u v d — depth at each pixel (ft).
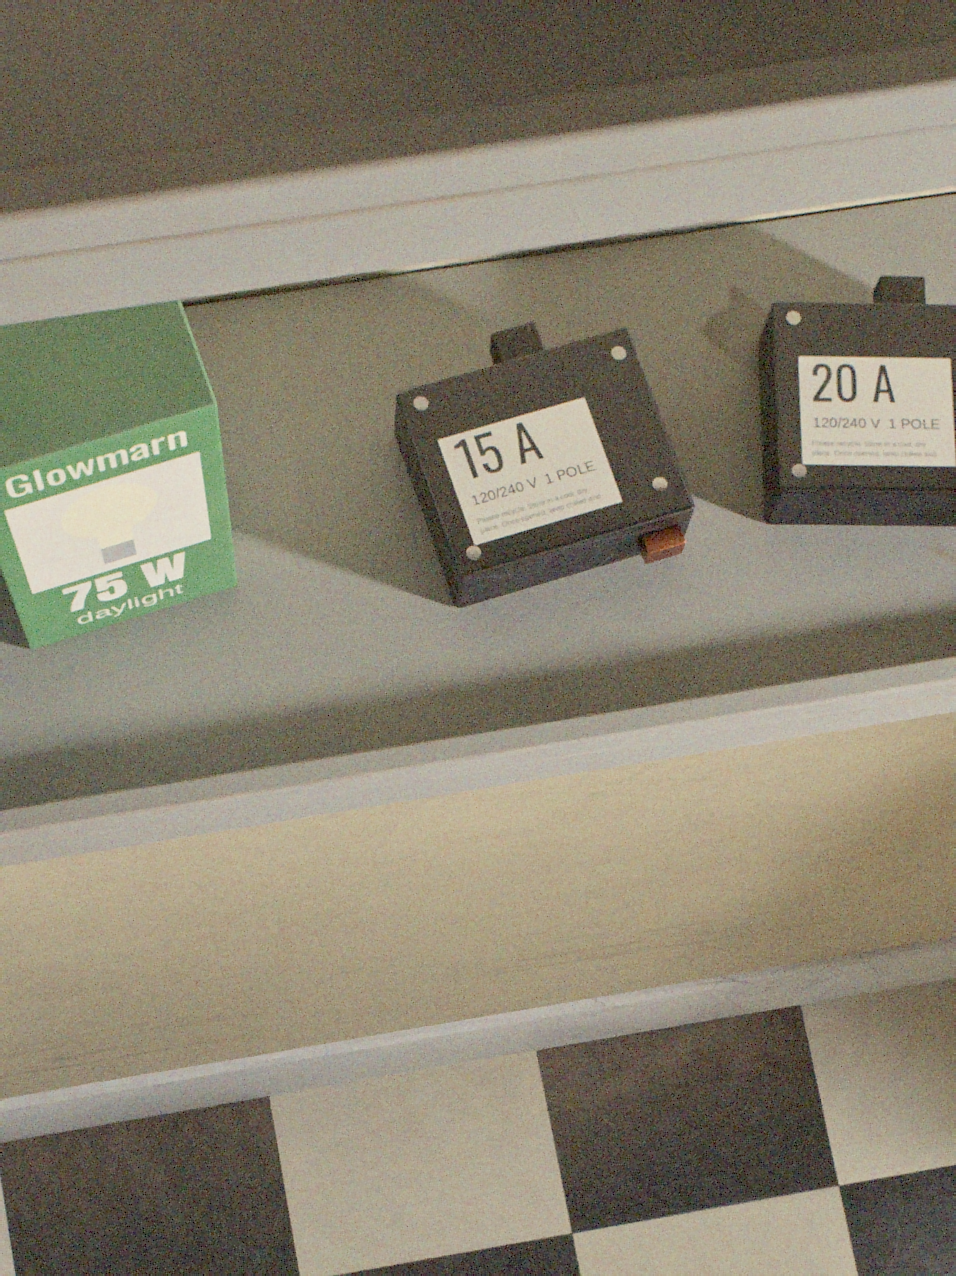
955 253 2.264
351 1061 6.061
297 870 4.299
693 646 2.176
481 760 2.112
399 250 1.213
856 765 4.291
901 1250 6.330
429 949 5.144
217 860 4.136
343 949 4.993
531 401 2.129
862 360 2.151
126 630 2.154
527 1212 6.305
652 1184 6.334
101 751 2.132
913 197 2.278
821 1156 6.369
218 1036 5.658
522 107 1.139
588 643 2.172
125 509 1.928
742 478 2.210
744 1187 6.344
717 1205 6.331
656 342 2.232
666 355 2.230
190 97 1.175
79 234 1.141
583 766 2.193
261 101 1.177
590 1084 6.378
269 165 1.127
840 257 2.257
